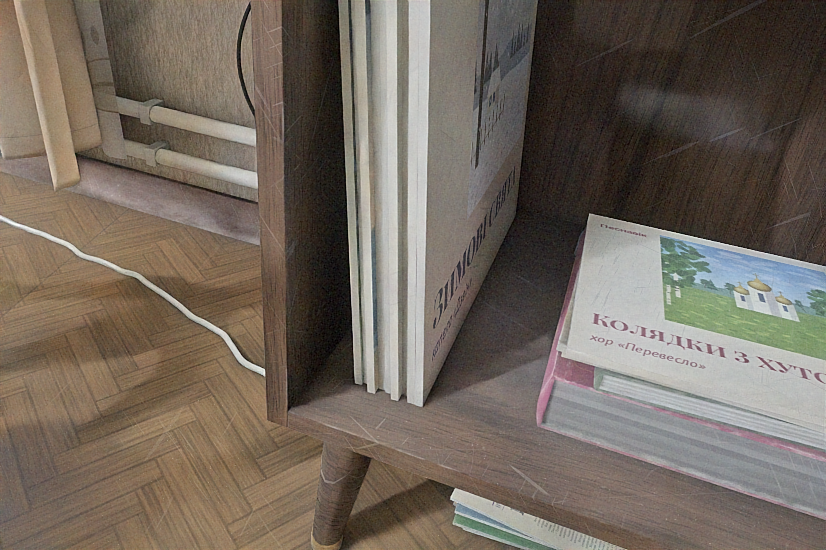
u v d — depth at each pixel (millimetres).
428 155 323
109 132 793
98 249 825
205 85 800
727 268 458
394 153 325
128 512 508
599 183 638
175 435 579
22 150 742
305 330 390
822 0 502
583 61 585
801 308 422
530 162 651
